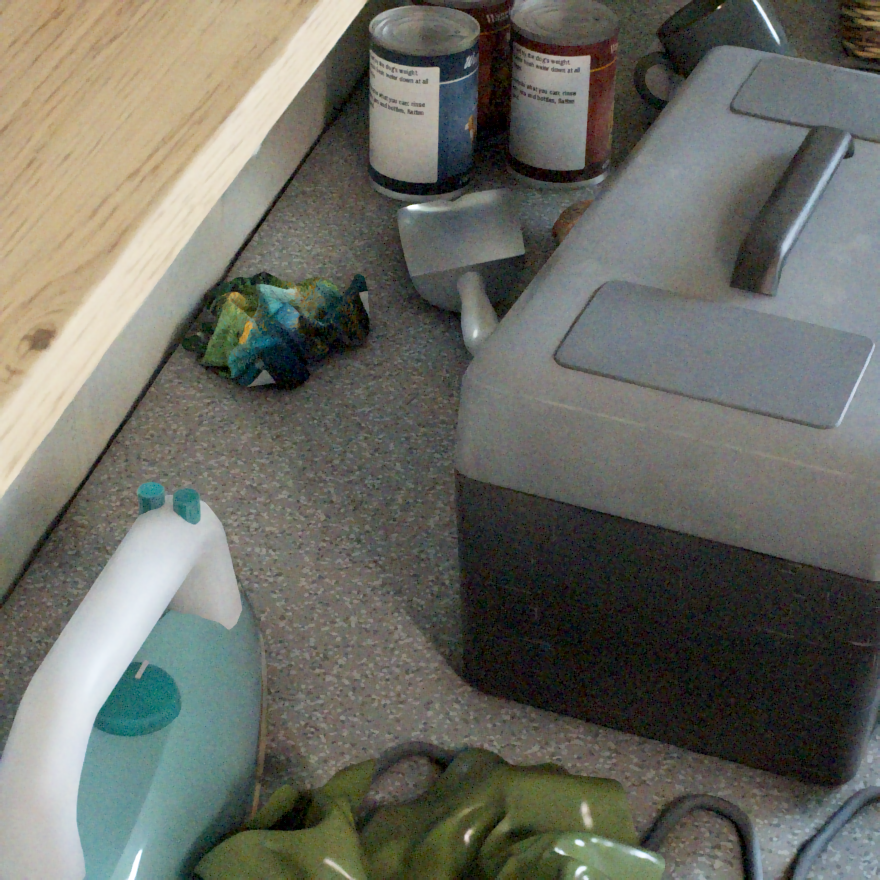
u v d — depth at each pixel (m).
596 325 0.969
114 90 0.603
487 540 0.984
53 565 1.116
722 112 1.160
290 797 0.884
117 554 0.893
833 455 0.896
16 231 0.534
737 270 1.001
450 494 1.175
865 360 0.950
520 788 0.925
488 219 1.408
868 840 0.960
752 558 0.930
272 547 1.133
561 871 0.846
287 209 1.439
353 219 1.429
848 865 0.947
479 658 1.027
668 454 0.922
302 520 1.153
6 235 0.532
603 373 0.937
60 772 0.804
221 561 0.952
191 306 1.327
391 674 1.051
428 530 1.148
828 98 1.175
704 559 0.941
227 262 1.380
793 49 1.492
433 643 1.071
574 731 1.019
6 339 0.492
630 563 0.958
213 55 0.623
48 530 1.153
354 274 1.369
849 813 0.967
